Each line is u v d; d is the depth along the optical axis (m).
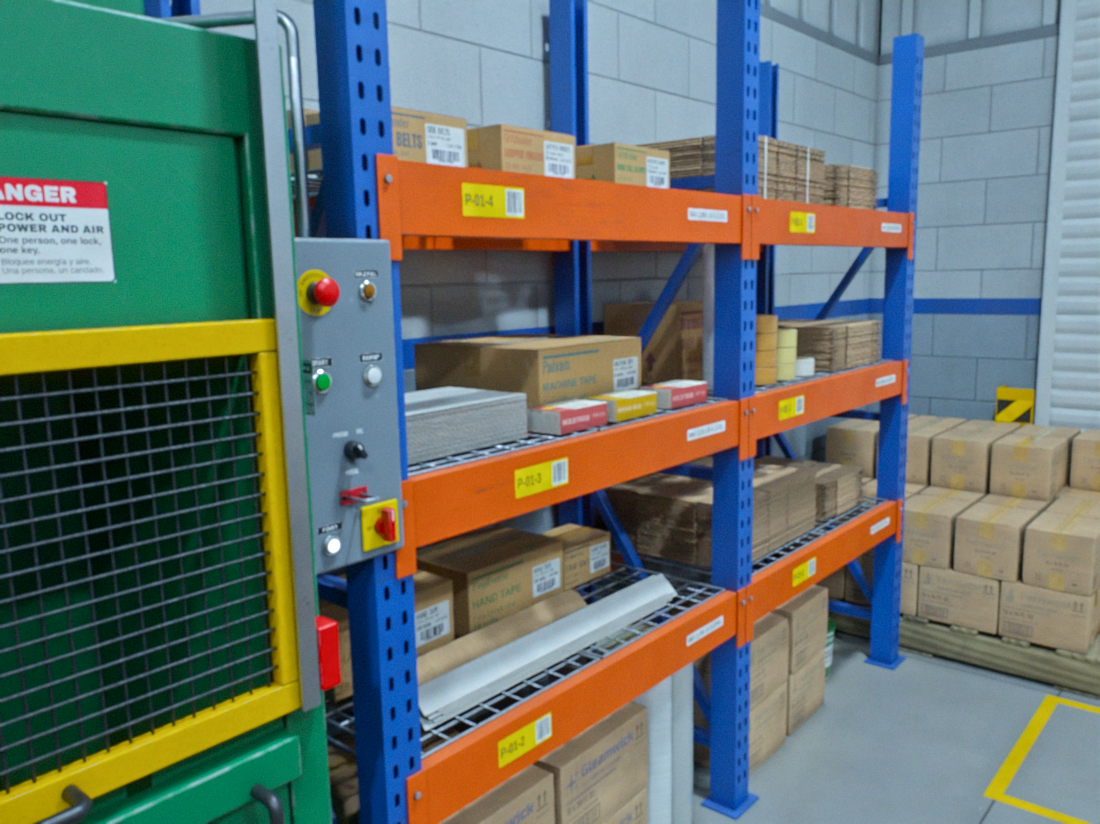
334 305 1.273
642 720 2.136
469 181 1.471
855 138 4.164
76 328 0.981
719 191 2.193
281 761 1.184
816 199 2.685
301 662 1.184
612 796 2.056
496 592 2.081
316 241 1.242
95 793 1.001
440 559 2.110
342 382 1.295
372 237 1.331
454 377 2.041
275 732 1.211
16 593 1.488
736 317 2.208
